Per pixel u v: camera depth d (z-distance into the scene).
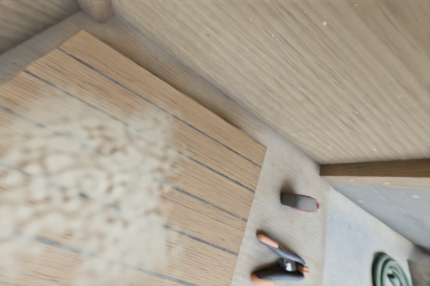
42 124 0.193
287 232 0.356
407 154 0.297
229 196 0.270
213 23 0.247
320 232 0.398
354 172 0.379
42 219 0.171
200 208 0.244
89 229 0.184
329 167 0.443
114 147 0.218
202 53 0.308
